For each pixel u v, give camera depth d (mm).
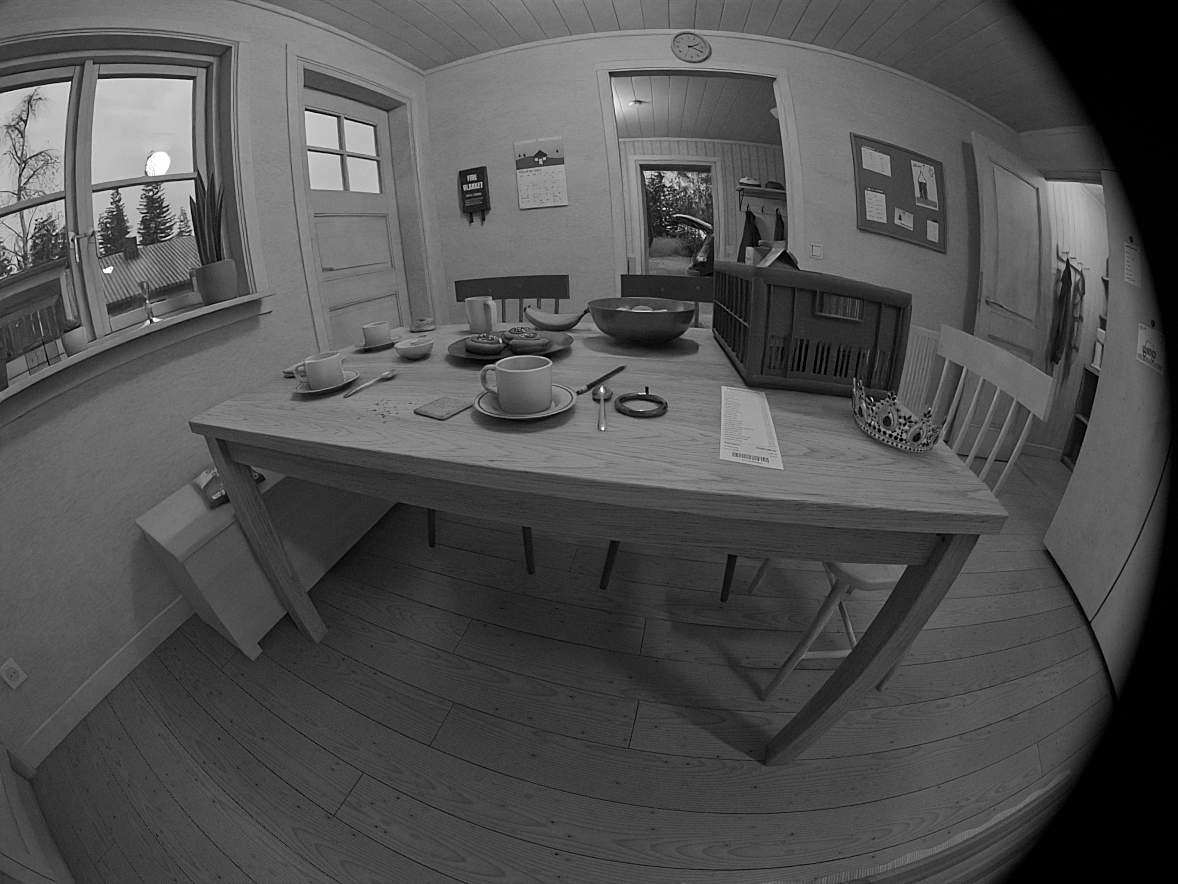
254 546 858
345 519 1319
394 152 2010
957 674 426
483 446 464
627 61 1457
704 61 1285
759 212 3314
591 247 2099
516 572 1256
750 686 734
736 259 3704
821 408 468
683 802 521
